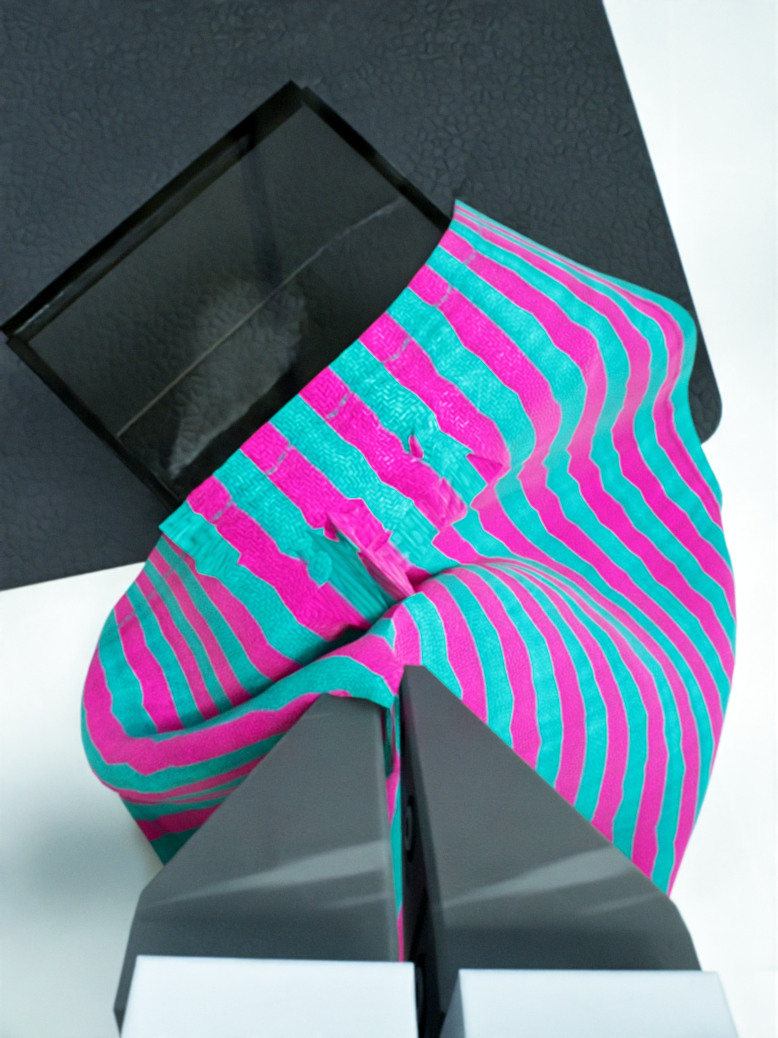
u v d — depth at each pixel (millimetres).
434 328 139
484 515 201
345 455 139
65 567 216
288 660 143
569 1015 66
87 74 239
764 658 230
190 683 167
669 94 257
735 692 228
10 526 216
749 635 231
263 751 136
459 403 143
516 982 68
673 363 187
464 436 144
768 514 237
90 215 232
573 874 89
